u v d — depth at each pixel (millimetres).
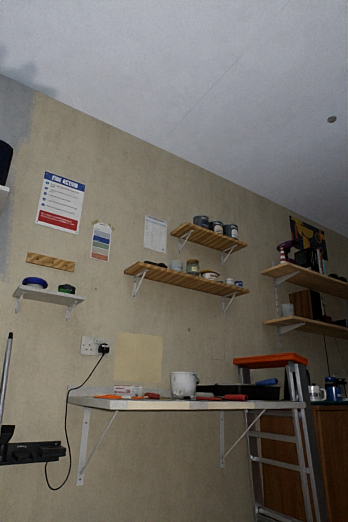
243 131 1985
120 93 1749
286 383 1969
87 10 1363
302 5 1326
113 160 1902
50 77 1664
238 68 1595
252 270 2322
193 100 1781
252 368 1948
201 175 2295
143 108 1841
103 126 1928
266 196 2636
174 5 1338
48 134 1709
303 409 1573
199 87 1703
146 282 1802
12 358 1336
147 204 1954
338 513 1558
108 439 1461
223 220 2294
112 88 1720
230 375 1953
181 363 1786
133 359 1634
